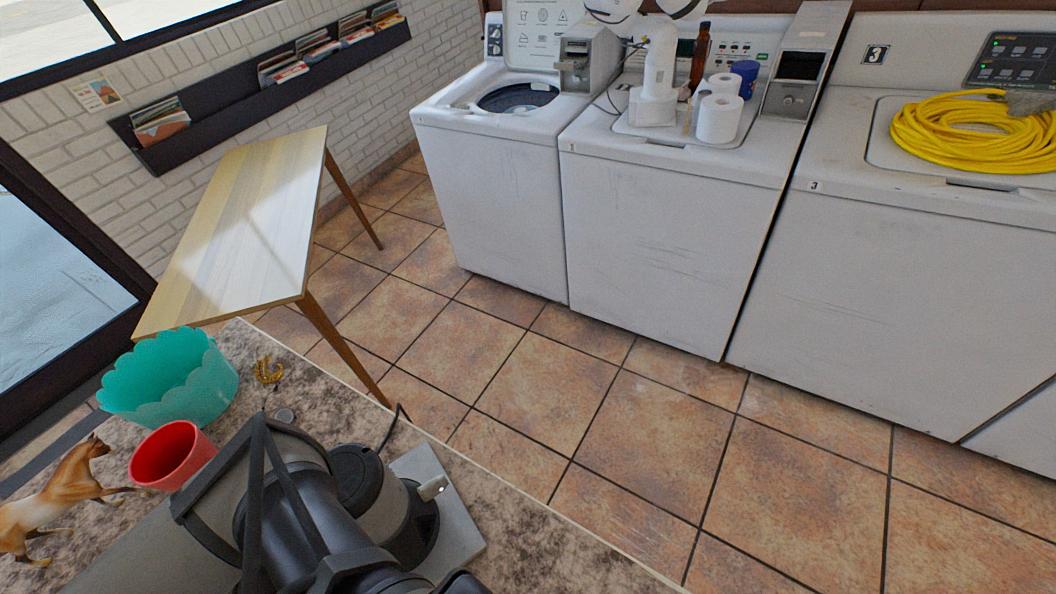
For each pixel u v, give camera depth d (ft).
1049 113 3.440
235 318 3.403
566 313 6.722
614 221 4.943
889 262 3.666
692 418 5.286
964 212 3.154
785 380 5.242
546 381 5.945
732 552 4.290
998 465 4.496
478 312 7.003
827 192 3.548
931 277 3.572
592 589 1.863
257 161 6.266
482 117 5.155
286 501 0.852
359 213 7.726
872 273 3.805
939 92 4.089
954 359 3.942
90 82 5.773
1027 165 3.190
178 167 6.893
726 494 4.652
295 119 8.250
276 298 4.089
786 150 3.806
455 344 6.619
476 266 7.305
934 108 3.738
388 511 1.708
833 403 5.158
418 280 7.737
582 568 1.921
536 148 4.898
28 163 5.604
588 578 1.892
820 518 4.382
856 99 4.224
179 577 0.844
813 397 5.243
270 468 0.919
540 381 5.958
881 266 3.723
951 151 3.296
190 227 5.245
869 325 4.157
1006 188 3.147
